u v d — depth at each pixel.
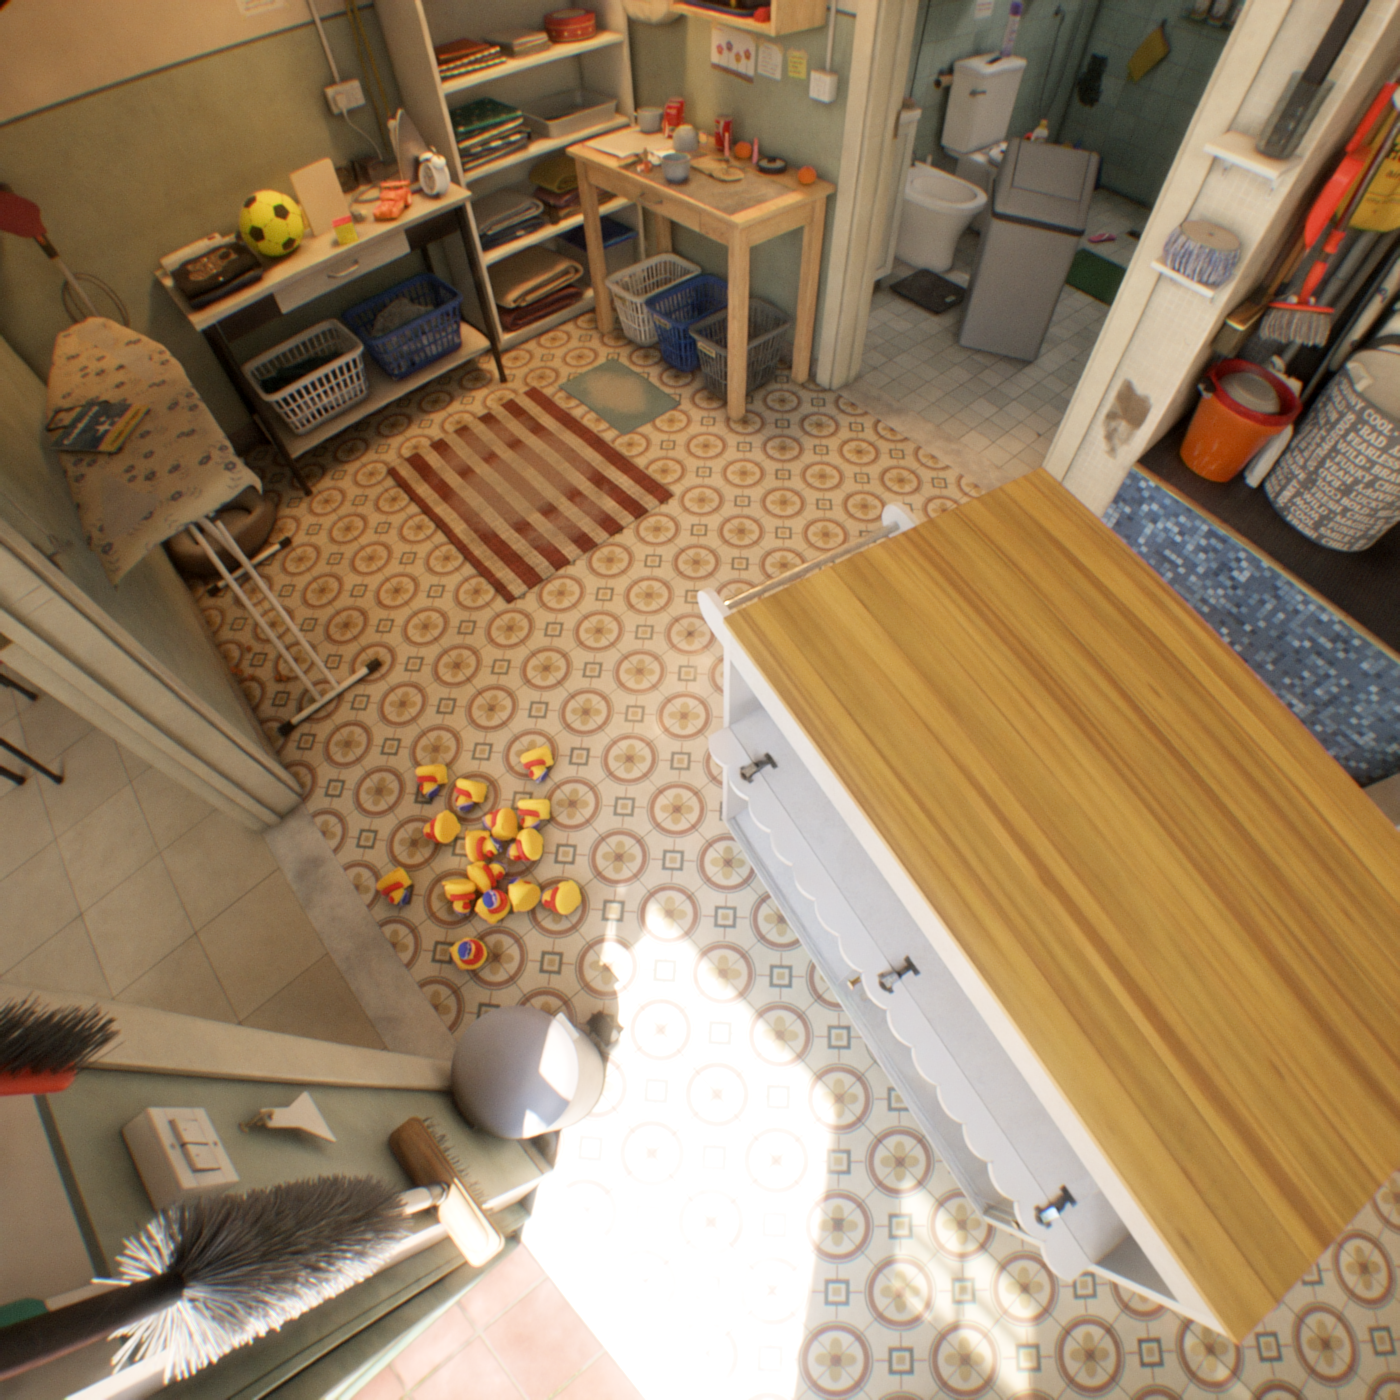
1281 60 1.125
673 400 2.750
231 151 1.956
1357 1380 1.226
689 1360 1.309
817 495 2.492
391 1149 0.908
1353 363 1.555
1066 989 0.827
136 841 1.888
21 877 1.826
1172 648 1.069
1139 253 1.572
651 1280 1.390
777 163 2.164
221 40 1.742
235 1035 0.731
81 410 1.479
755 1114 1.565
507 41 2.109
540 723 2.067
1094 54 3.418
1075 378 2.853
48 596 1.084
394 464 2.621
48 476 1.464
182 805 1.945
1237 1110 0.744
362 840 1.896
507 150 2.325
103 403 1.489
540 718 2.075
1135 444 1.927
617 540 2.400
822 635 1.084
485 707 2.095
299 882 1.836
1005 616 1.099
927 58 2.787
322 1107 0.825
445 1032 1.655
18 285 1.793
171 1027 0.626
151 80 1.698
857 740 0.999
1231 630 2.008
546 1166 1.477
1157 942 0.850
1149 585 1.131
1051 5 3.020
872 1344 1.316
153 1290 0.309
